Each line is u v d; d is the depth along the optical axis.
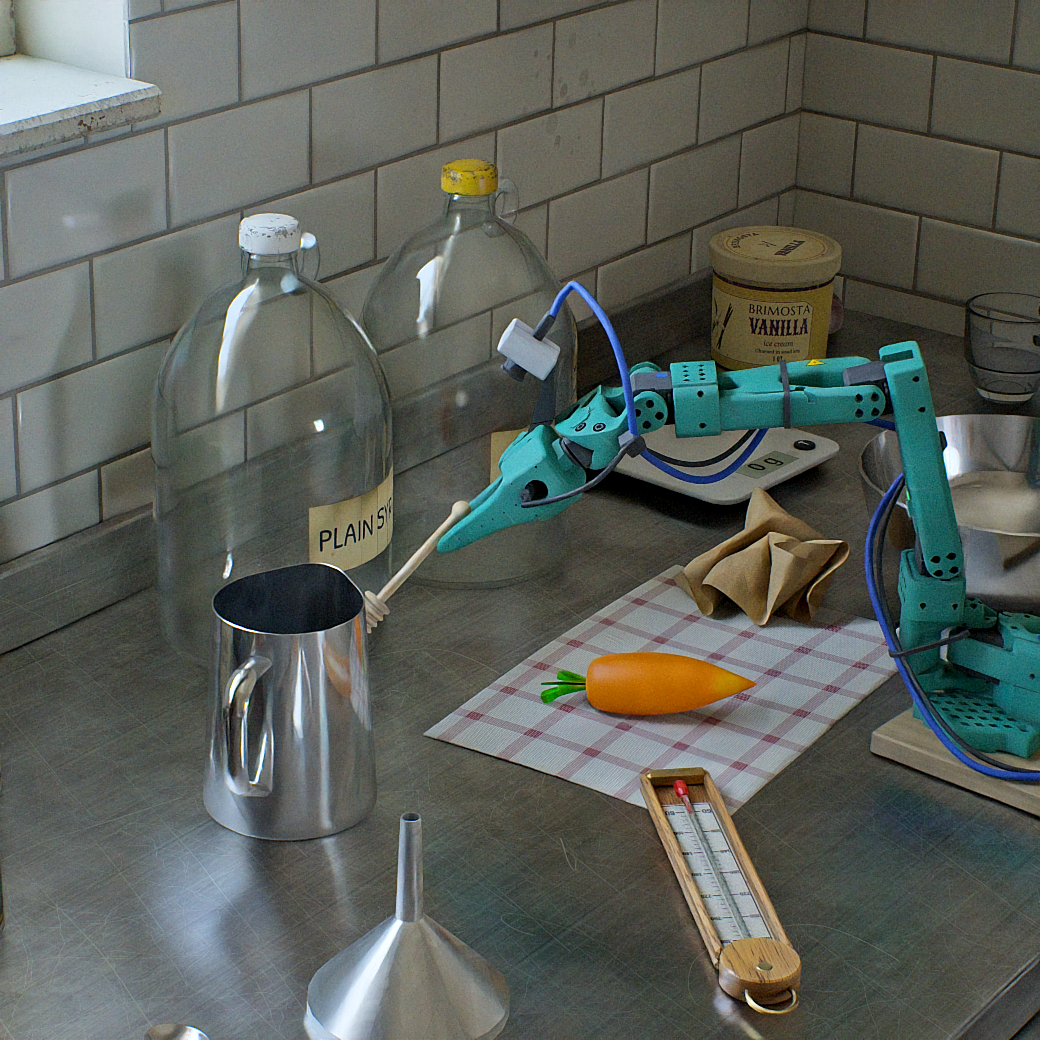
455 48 2.054
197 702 1.739
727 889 1.524
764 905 1.498
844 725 1.734
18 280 1.737
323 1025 1.386
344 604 1.615
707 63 2.357
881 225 2.498
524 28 2.120
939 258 2.471
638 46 2.257
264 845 1.571
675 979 1.451
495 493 1.647
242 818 1.576
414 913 1.388
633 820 1.611
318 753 1.560
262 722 1.549
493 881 1.541
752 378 1.643
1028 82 2.360
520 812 1.616
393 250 2.054
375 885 1.533
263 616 1.621
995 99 2.385
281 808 1.567
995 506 2.008
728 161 2.428
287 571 1.618
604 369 2.320
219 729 1.570
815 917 1.514
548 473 1.628
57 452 1.807
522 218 2.185
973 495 2.010
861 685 1.785
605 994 1.435
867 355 2.405
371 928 1.490
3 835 1.574
